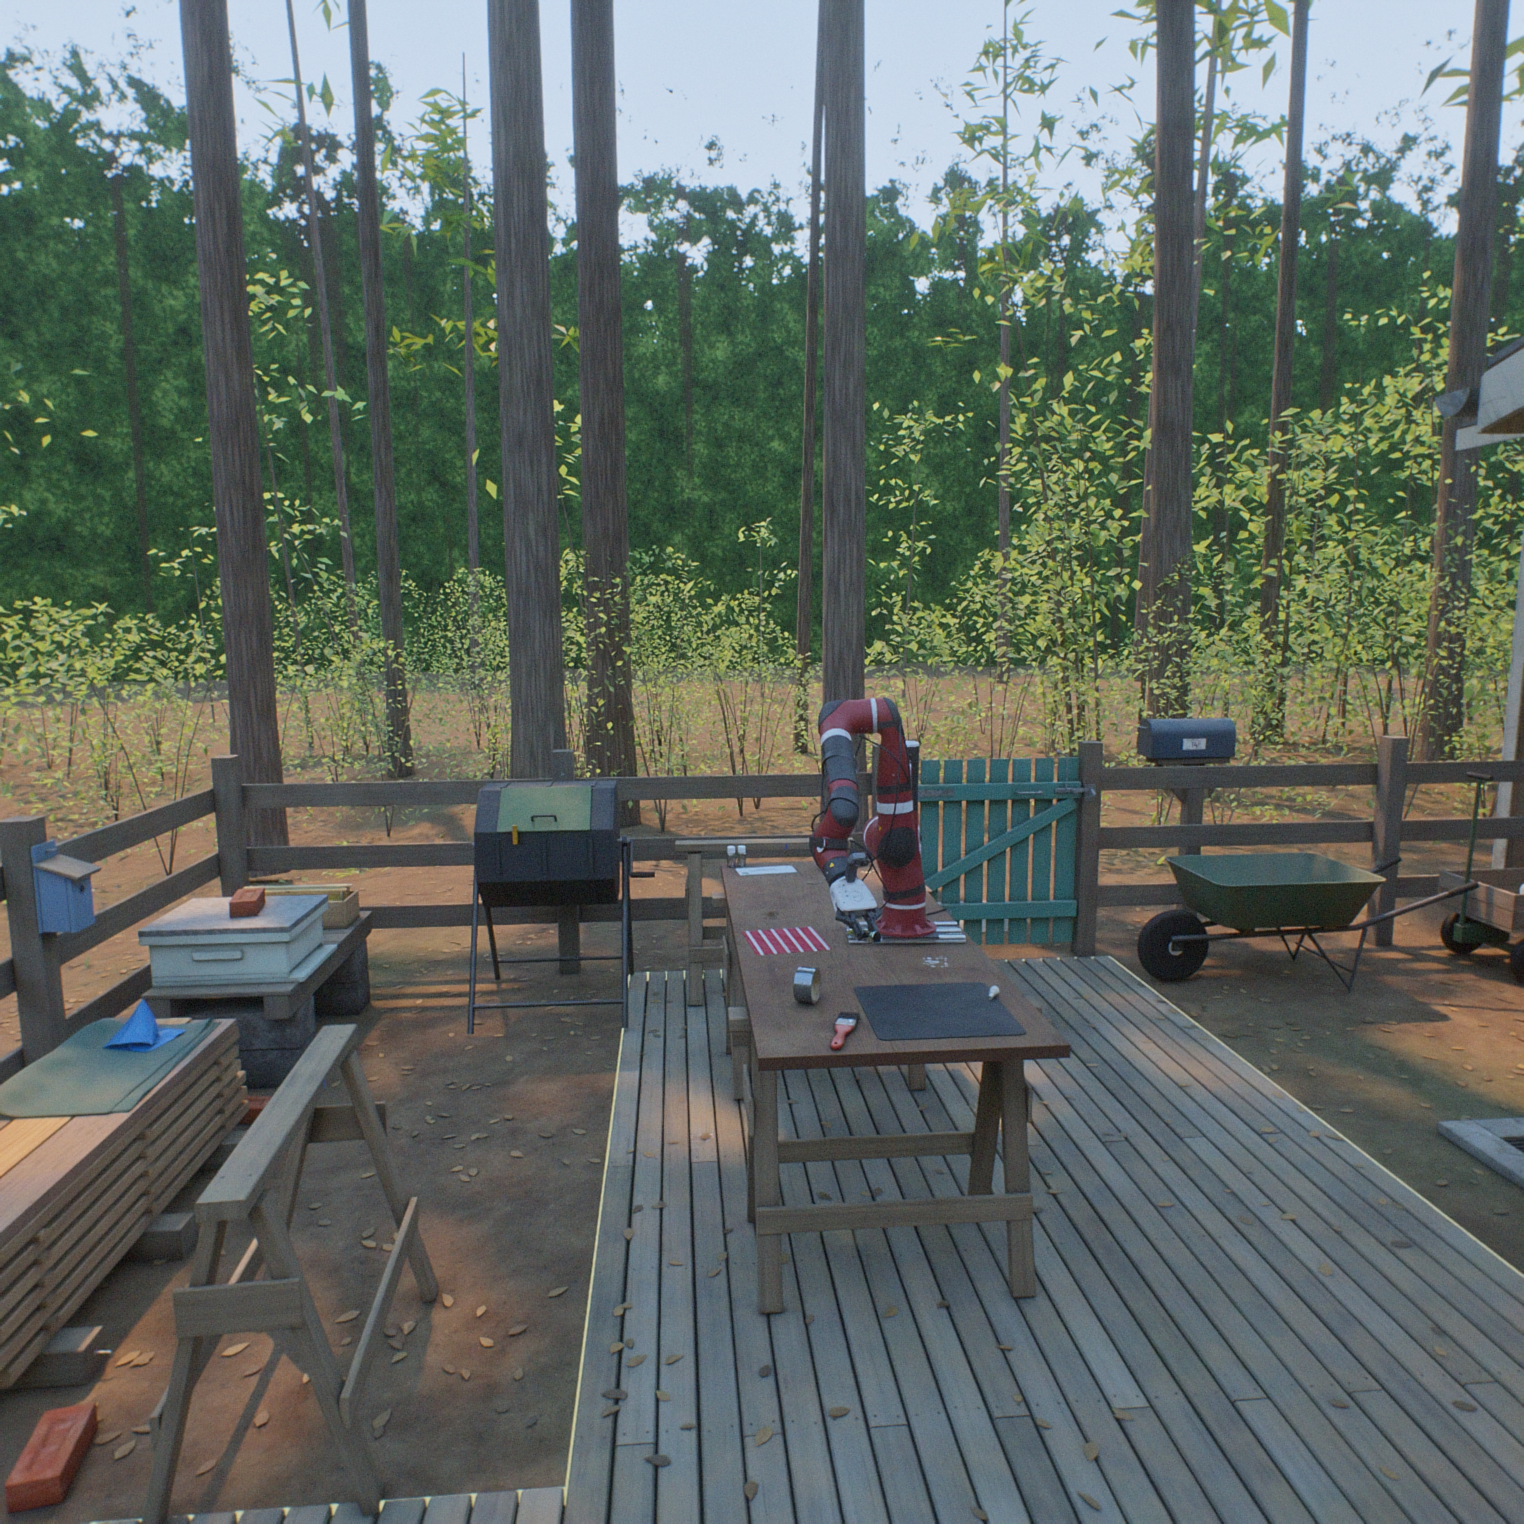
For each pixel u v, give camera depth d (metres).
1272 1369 2.526
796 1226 2.752
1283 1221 3.143
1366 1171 3.423
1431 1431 2.332
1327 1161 3.488
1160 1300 2.791
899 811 3.099
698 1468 2.249
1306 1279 2.868
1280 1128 3.718
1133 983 5.191
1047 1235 3.100
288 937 4.003
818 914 3.669
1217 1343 2.618
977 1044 2.543
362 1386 2.196
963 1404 2.421
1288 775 5.676
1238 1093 3.993
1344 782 5.710
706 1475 2.224
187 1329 2.008
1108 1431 2.338
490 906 4.739
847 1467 2.244
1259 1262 2.946
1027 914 5.550
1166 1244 3.032
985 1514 2.120
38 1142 2.754
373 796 5.268
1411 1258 2.960
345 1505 2.154
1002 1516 2.119
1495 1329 2.664
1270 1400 2.442
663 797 5.396
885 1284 2.858
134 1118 2.927
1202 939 5.100
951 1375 2.514
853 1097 3.974
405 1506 2.152
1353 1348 2.597
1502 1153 3.453
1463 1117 3.780
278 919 4.085
